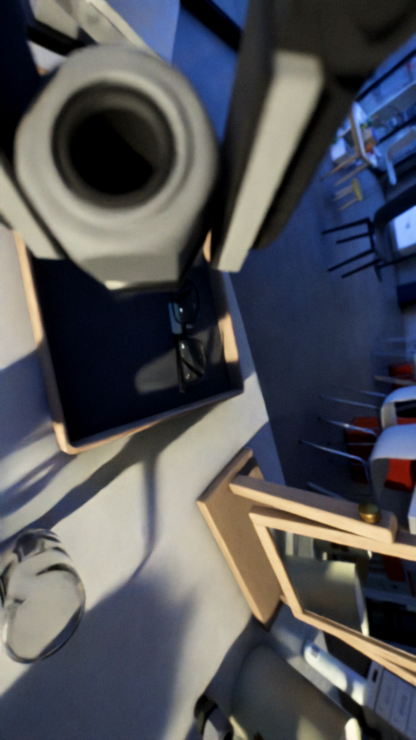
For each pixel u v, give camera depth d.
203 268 0.345
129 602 0.243
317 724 0.258
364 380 3.019
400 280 5.006
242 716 0.296
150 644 0.252
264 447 0.404
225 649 0.314
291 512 0.264
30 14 0.892
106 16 0.363
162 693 0.254
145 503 0.265
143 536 0.260
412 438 1.472
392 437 1.579
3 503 0.190
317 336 2.283
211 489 0.311
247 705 0.297
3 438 0.194
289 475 1.775
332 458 2.246
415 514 1.353
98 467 0.239
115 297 0.259
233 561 0.314
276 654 0.344
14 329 0.206
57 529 0.211
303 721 0.264
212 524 0.301
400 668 0.251
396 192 5.126
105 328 0.249
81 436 0.225
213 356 0.340
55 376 0.199
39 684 0.190
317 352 2.249
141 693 0.240
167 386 0.289
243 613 0.340
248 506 0.341
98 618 0.224
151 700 0.246
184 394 0.303
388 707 2.088
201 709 0.269
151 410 0.273
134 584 0.248
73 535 0.219
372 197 4.440
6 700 0.177
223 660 0.310
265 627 0.342
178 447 0.299
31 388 0.210
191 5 1.591
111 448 0.249
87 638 0.216
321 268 2.515
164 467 0.285
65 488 0.219
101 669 0.220
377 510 0.198
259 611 0.336
